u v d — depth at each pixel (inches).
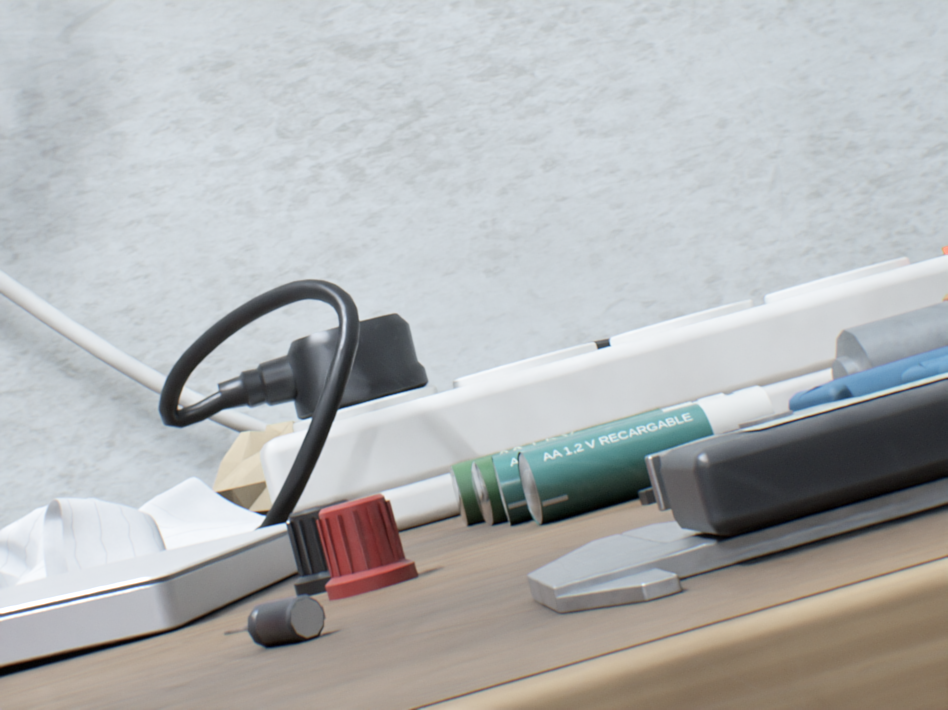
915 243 35.26
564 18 35.26
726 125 35.26
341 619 13.98
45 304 33.24
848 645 8.45
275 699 10.25
